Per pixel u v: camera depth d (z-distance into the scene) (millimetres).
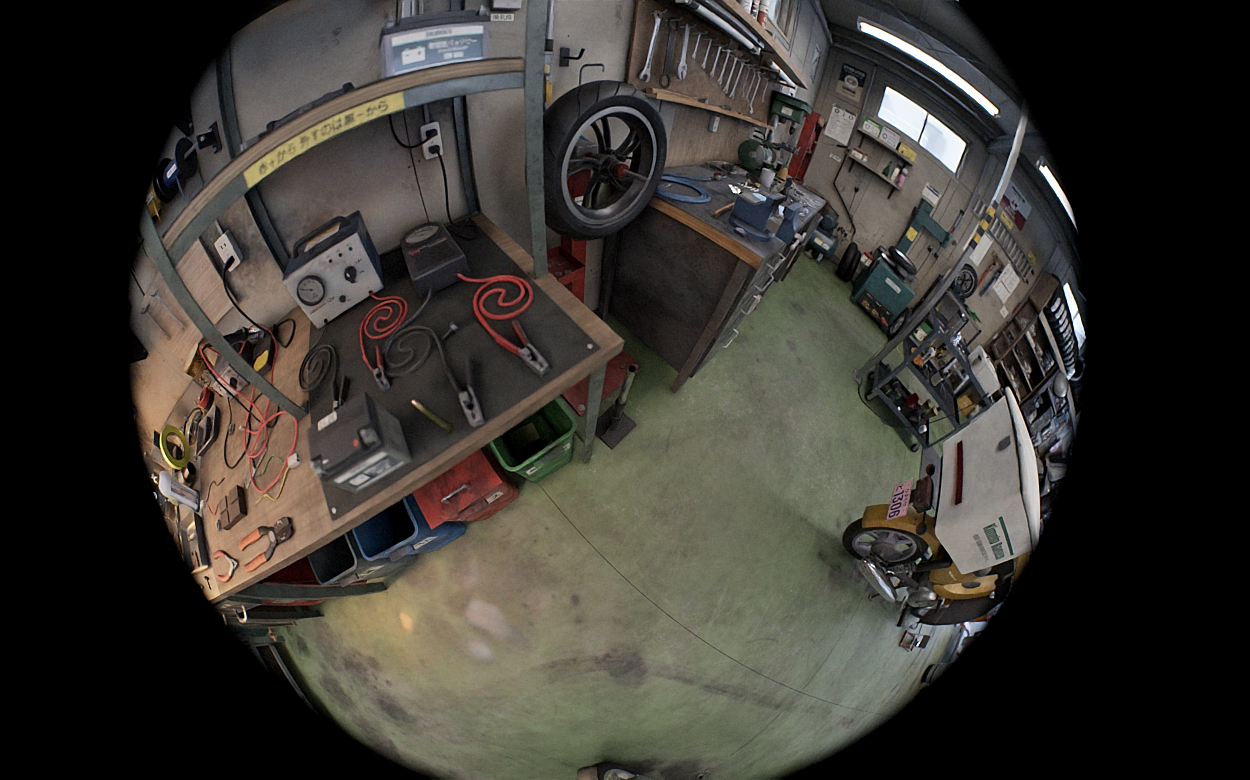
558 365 383
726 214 812
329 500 190
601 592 716
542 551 806
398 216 518
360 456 193
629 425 1188
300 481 187
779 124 1549
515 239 849
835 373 1486
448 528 668
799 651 405
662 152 666
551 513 913
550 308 452
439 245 456
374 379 324
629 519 924
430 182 527
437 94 185
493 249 551
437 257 432
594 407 620
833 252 2334
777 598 644
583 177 725
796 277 2195
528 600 661
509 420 329
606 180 641
